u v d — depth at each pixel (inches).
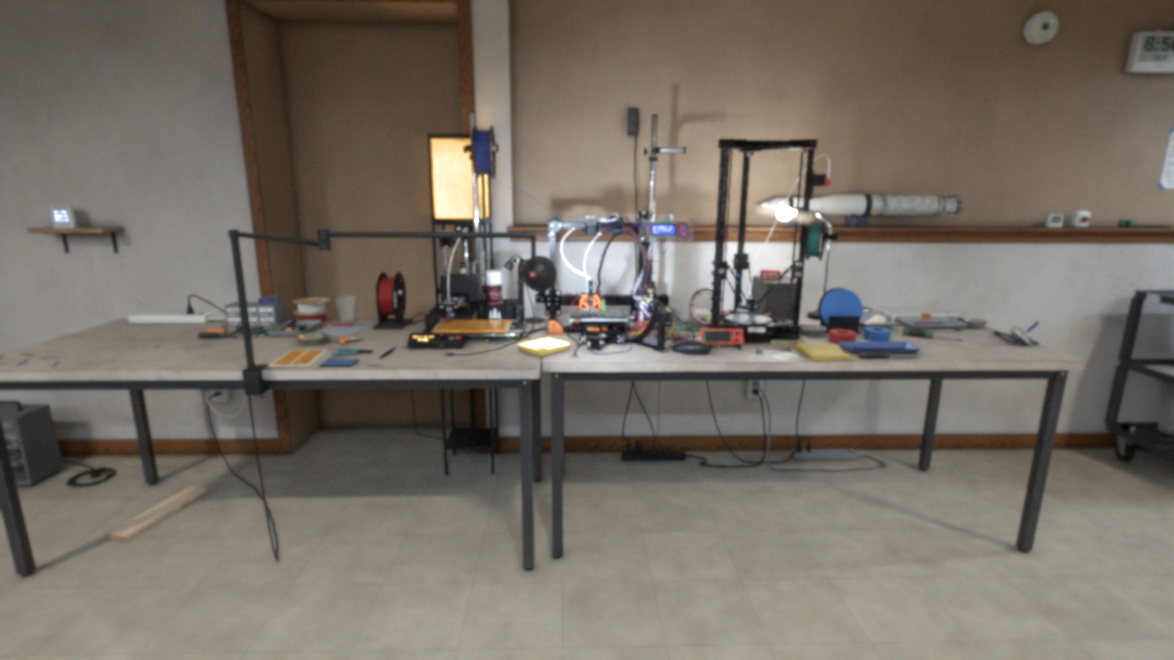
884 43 111.53
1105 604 78.56
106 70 103.80
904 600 79.15
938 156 116.57
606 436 121.84
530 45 110.05
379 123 119.94
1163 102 115.29
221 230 110.59
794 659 69.25
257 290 113.34
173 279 112.46
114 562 86.33
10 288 112.07
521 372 76.56
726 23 110.03
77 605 77.55
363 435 129.98
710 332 85.55
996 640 72.27
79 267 111.50
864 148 115.86
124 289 112.66
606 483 109.66
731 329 86.16
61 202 108.71
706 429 122.30
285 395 118.16
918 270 115.72
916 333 93.13
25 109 104.92
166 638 72.02
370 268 126.63
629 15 109.30
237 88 104.57
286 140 118.81
